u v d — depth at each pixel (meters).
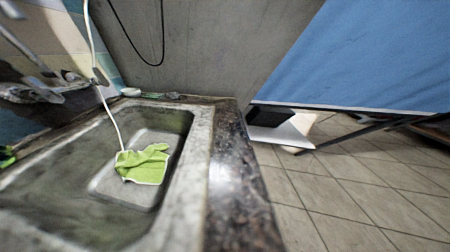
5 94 0.207
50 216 0.154
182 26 0.287
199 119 0.316
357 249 0.573
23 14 0.134
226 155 0.208
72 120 0.328
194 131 0.270
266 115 1.023
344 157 1.049
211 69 0.363
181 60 0.360
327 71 0.450
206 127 0.283
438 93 0.426
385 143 1.188
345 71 0.434
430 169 0.930
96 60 0.357
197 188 0.159
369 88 0.463
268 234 0.119
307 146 0.923
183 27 0.288
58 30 0.258
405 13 0.302
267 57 0.302
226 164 0.192
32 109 0.250
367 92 0.476
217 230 0.122
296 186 0.839
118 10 0.288
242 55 0.311
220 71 0.362
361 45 0.369
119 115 0.385
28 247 0.114
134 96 0.470
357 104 0.530
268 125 1.128
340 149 1.131
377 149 1.121
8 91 0.208
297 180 0.877
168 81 0.441
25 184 0.194
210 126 0.285
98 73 0.274
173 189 0.158
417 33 0.325
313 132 1.366
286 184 0.853
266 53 0.295
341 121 1.553
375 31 0.339
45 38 0.242
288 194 0.795
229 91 0.417
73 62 0.300
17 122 0.234
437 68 0.376
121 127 0.406
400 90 0.448
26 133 0.250
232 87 0.400
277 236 0.120
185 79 0.416
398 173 0.907
